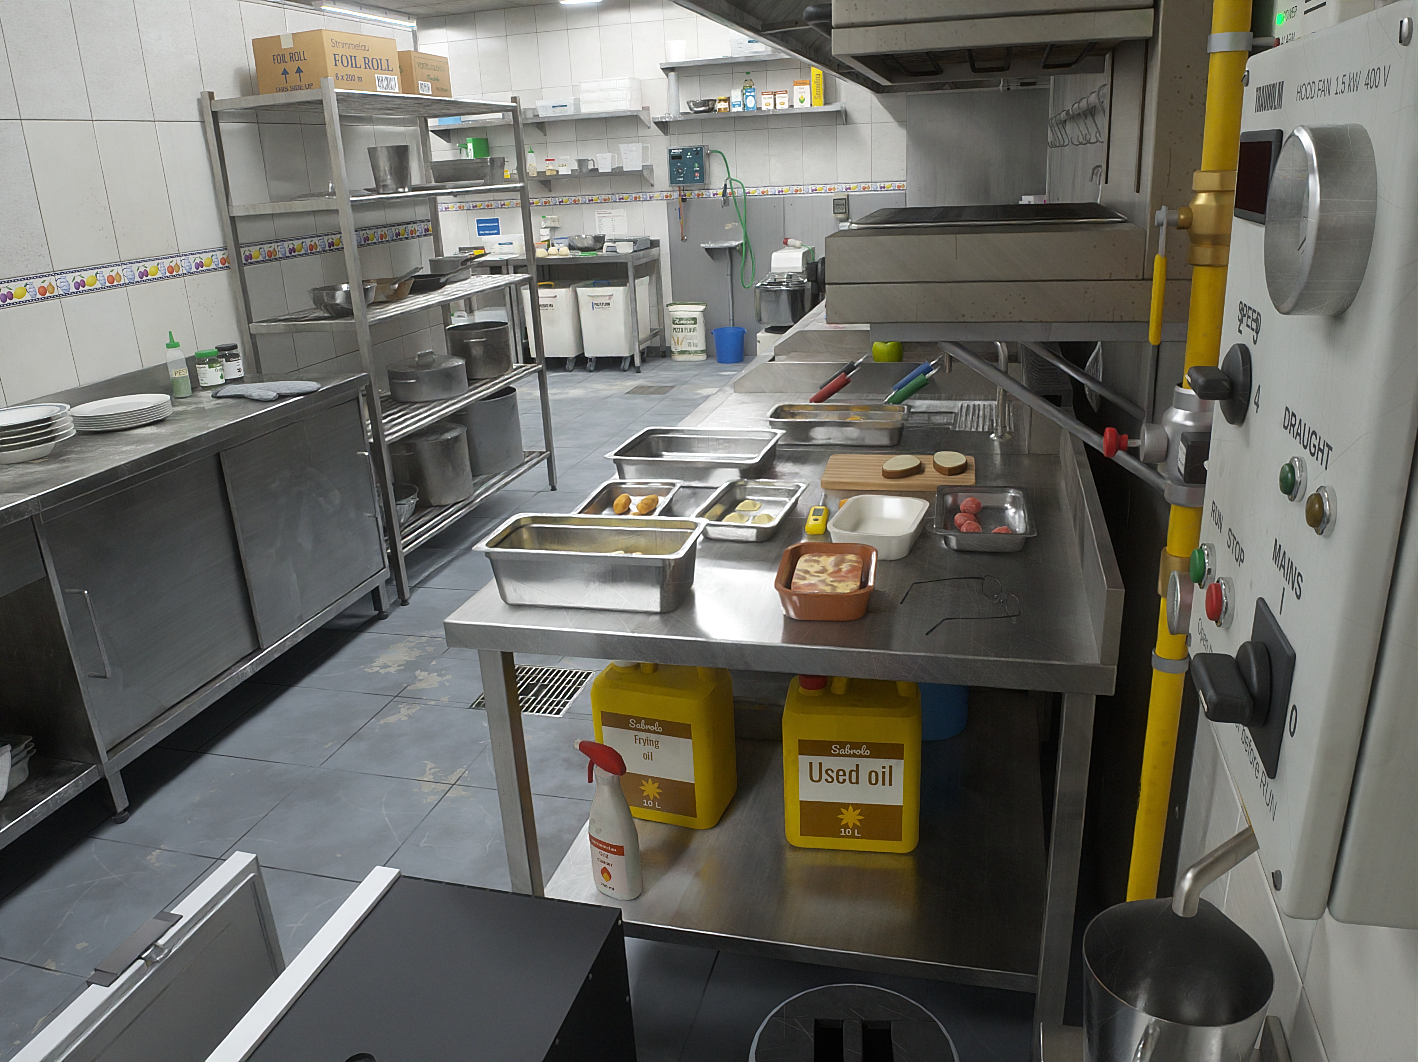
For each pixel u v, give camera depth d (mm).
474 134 8344
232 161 3543
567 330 7972
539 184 8348
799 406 2509
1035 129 7288
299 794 2667
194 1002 1368
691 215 8123
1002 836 1877
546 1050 1125
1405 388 391
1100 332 1277
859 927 1673
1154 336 1045
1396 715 434
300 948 2117
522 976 1234
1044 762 2636
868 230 1362
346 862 2388
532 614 1556
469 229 8630
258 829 2526
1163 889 1452
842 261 1285
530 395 7358
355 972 1251
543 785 2660
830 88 7547
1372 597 421
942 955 1602
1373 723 441
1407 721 434
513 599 1577
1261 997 784
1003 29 1156
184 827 2545
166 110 3235
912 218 1464
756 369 2943
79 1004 1216
